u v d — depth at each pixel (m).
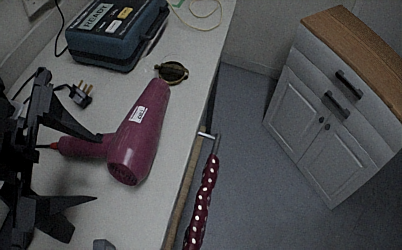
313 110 1.165
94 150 0.357
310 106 1.177
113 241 0.322
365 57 0.907
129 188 0.374
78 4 0.681
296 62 1.148
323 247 1.153
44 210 0.171
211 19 0.692
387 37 1.267
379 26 1.248
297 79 1.186
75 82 0.503
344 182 1.115
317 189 1.340
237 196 1.318
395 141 0.763
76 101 0.433
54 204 0.184
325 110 1.087
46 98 0.182
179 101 0.490
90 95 0.483
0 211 0.246
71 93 0.432
